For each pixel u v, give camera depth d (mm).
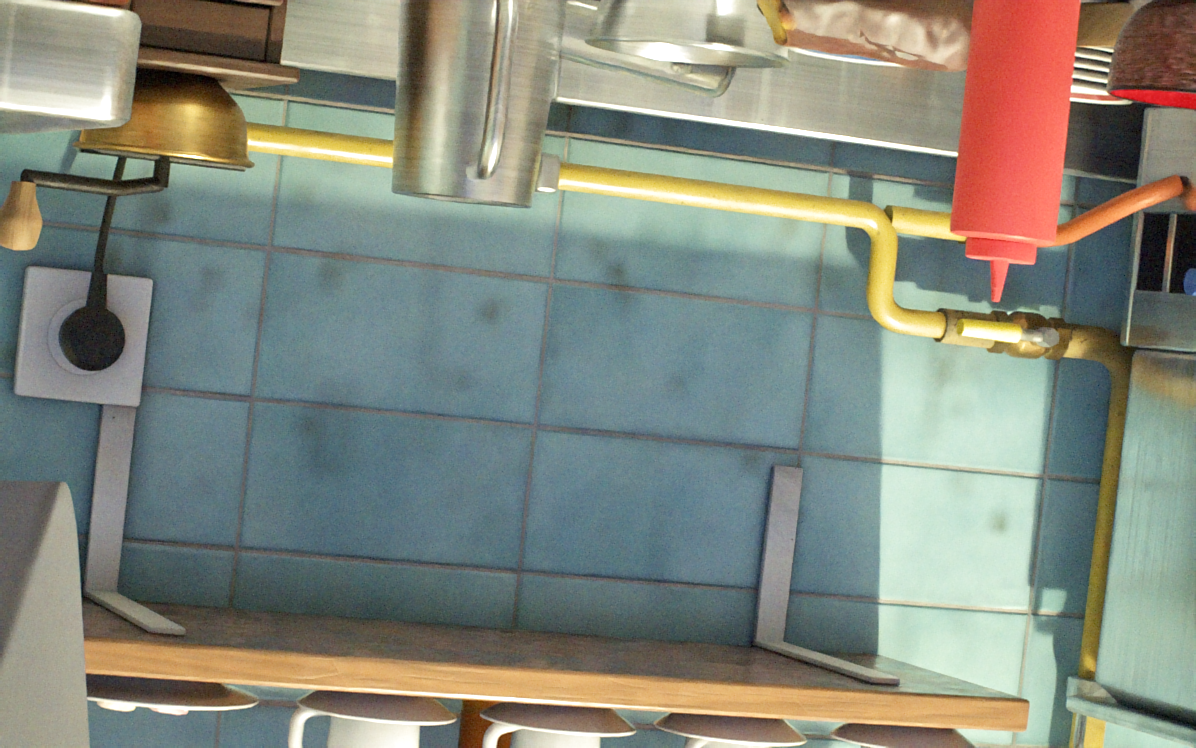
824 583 2277
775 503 2250
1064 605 2351
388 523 2154
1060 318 2295
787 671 2104
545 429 2193
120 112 1580
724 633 2250
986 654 2329
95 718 2087
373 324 2142
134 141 1860
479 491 2177
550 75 1917
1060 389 2339
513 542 2188
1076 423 2346
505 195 1900
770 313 2249
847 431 2277
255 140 2060
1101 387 2352
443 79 1888
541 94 1910
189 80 1882
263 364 2116
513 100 1894
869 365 2280
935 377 2300
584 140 2191
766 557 2250
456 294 2163
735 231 2236
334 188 2127
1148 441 2212
